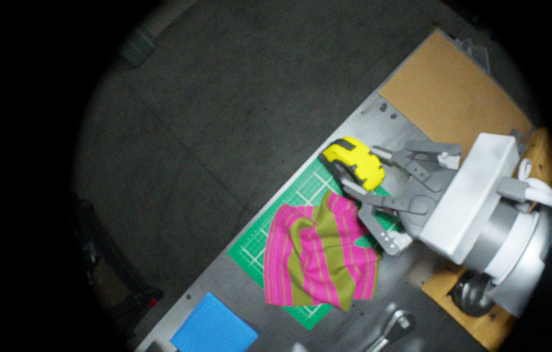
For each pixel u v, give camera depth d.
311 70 1.347
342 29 1.368
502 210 0.148
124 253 1.272
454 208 0.130
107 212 1.292
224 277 0.400
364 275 0.394
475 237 0.129
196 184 1.300
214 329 0.389
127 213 1.291
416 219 0.203
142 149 1.320
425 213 0.197
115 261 1.085
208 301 0.394
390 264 0.399
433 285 0.373
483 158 0.130
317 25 1.372
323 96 1.334
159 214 1.289
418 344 0.387
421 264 0.399
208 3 1.398
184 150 1.316
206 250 1.272
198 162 1.310
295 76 1.345
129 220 1.287
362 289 0.394
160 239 1.278
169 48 1.372
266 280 0.393
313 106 1.329
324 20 1.375
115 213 1.291
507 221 0.142
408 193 0.217
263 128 1.322
